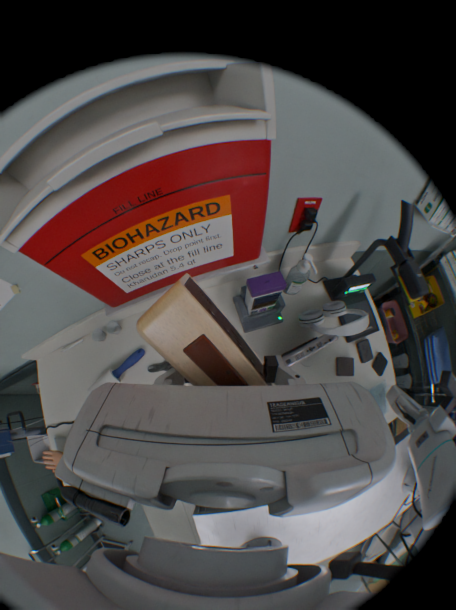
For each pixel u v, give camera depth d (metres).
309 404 0.088
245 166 0.099
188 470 0.063
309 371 0.447
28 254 0.131
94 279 0.217
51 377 0.671
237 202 0.144
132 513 1.419
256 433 0.082
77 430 0.097
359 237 0.333
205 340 0.118
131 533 1.389
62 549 0.838
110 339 0.610
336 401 0.084
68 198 0.096
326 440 0.070
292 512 0.059
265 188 0.125
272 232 0.349
